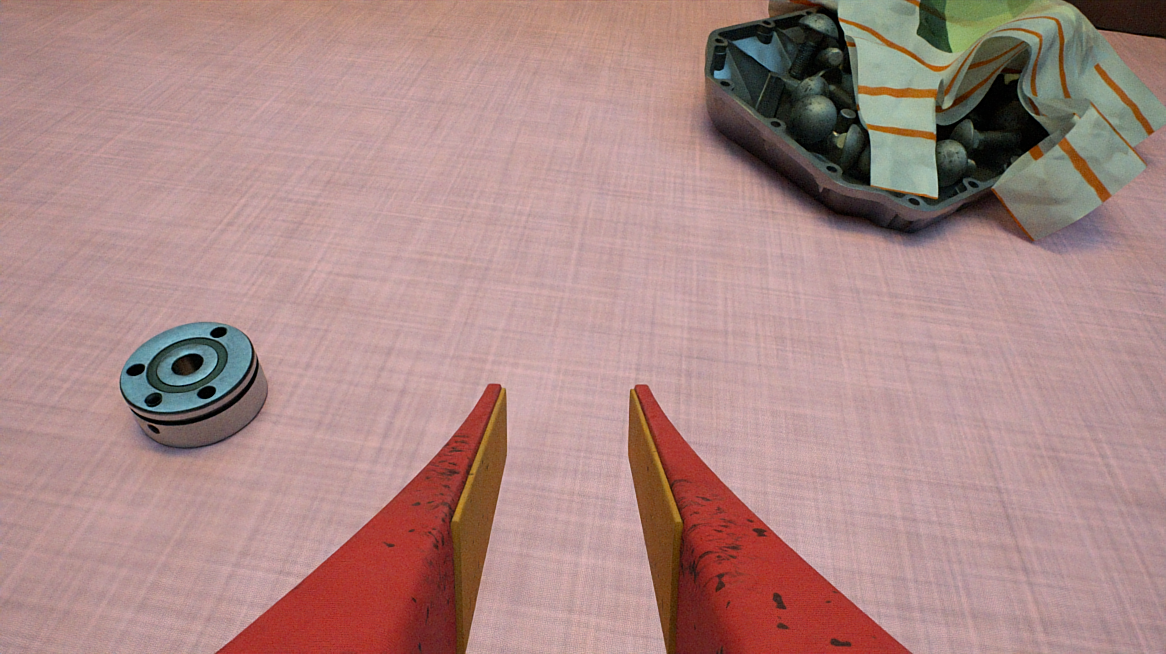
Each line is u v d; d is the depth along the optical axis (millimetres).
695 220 442
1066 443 330
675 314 378
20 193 421
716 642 73
